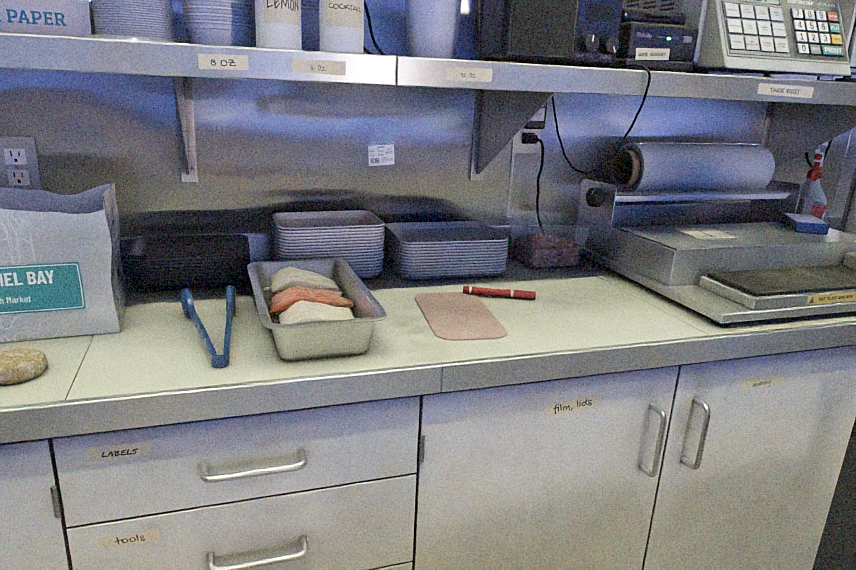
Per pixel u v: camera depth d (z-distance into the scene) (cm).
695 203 169.6
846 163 181.9
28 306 90.0
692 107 160.0
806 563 135.5
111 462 80.5
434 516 99.6
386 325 103.6
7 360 80.2
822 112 153.6
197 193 129.2
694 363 107.3
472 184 147.6
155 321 100.8
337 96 132.0
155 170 125.4
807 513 130.1
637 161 139.2
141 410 78.2
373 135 136.9
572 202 157.6
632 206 153.8
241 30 104.9
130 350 90.1
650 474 107.6
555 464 104.3
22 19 97.7
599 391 102.4
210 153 127.6
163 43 82.5
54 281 90.3
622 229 134.6
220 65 85.4
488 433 97.9
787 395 117.0
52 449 78.8
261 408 83.2
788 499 126.7
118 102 119.8
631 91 106.1
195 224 130.9
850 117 146.9
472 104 141.7
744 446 117.6
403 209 144.2
